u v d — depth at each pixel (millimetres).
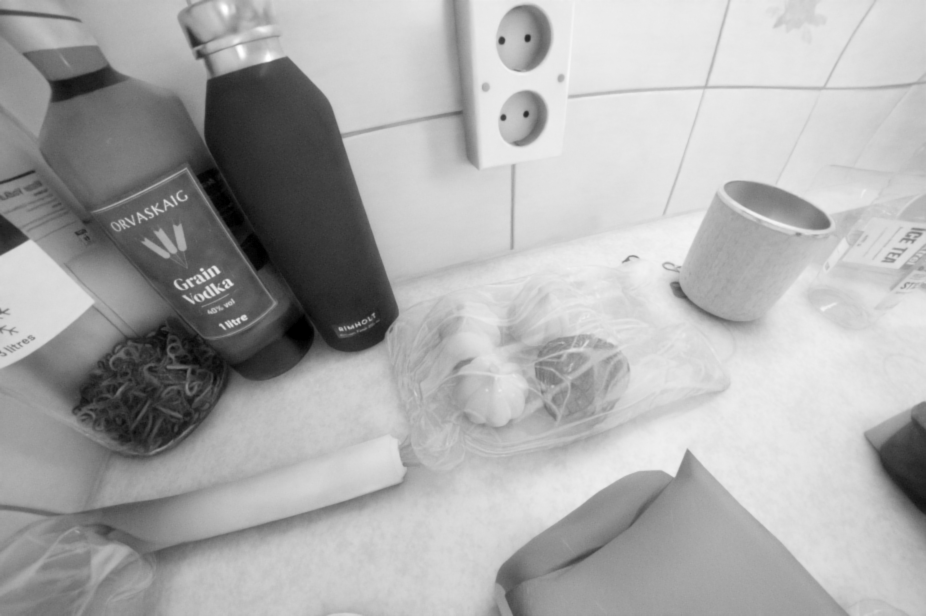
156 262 159
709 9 208
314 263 197
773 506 157
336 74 191
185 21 108
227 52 121
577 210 326
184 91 168
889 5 230
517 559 60
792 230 179
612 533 55
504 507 178
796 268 197
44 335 128
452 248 319
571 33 179
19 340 120
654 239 341
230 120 134
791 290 269
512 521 172
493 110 204
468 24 167
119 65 144
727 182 227
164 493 195
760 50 239
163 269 163
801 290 268
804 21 225
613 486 69
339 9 165
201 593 153
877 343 217
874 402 185
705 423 197
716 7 207
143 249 152
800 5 214
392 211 273
